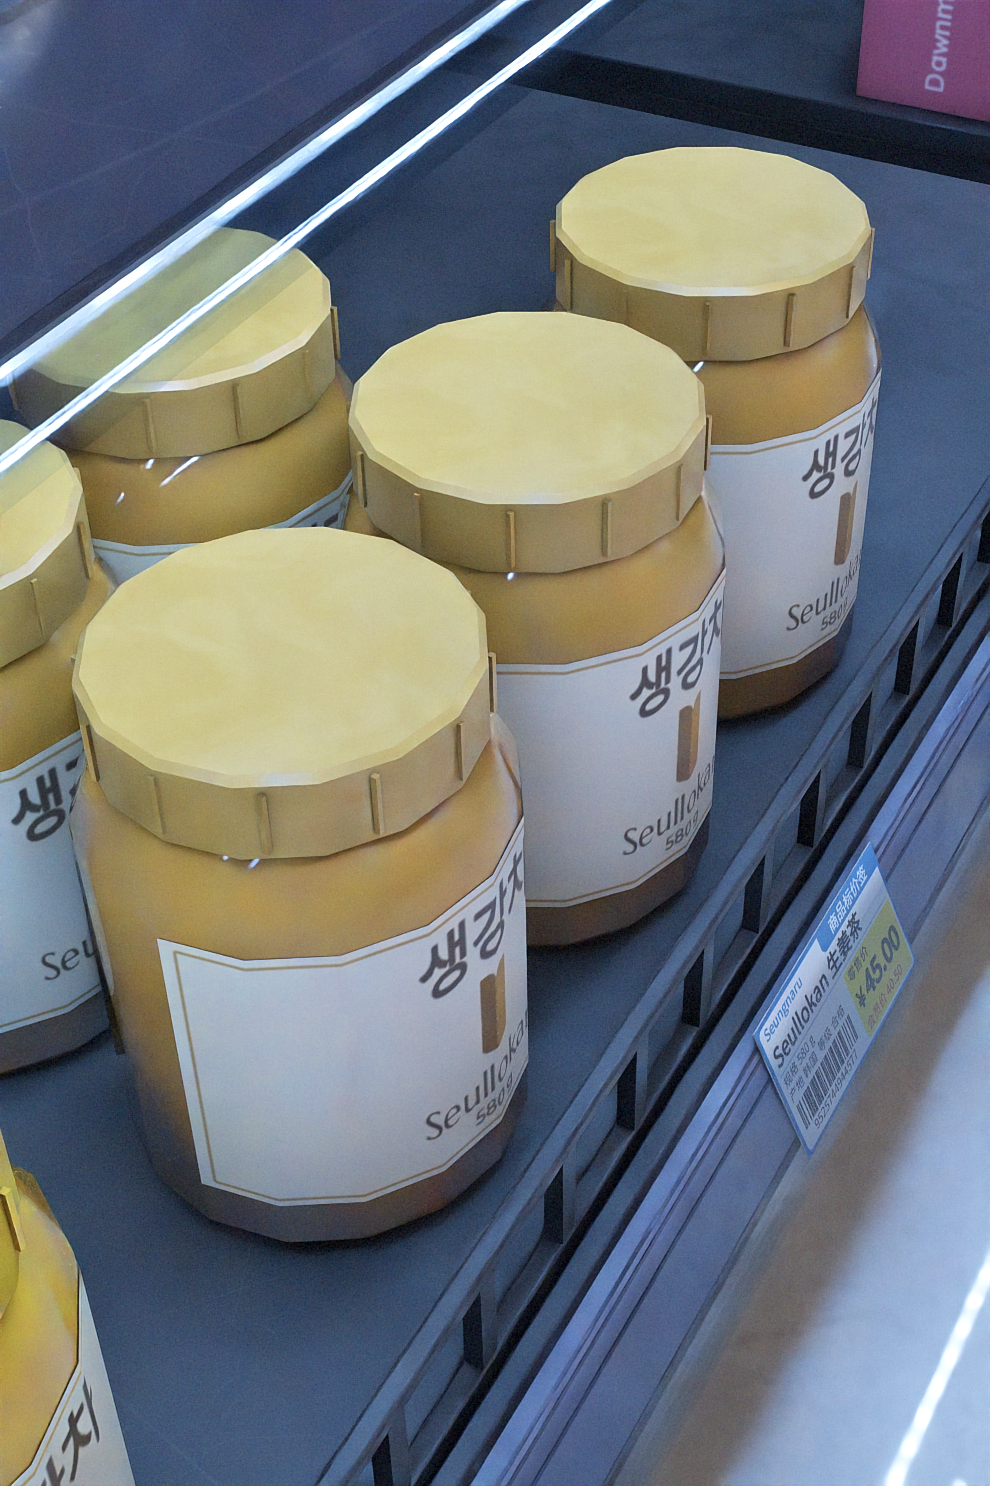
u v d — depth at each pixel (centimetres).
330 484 47.7
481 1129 42.4
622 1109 44.0
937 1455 52.2
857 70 85.7
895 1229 57.3
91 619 38.5
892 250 74.1
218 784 35.0
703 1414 53.2
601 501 41.4
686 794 47.5
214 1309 41.8
